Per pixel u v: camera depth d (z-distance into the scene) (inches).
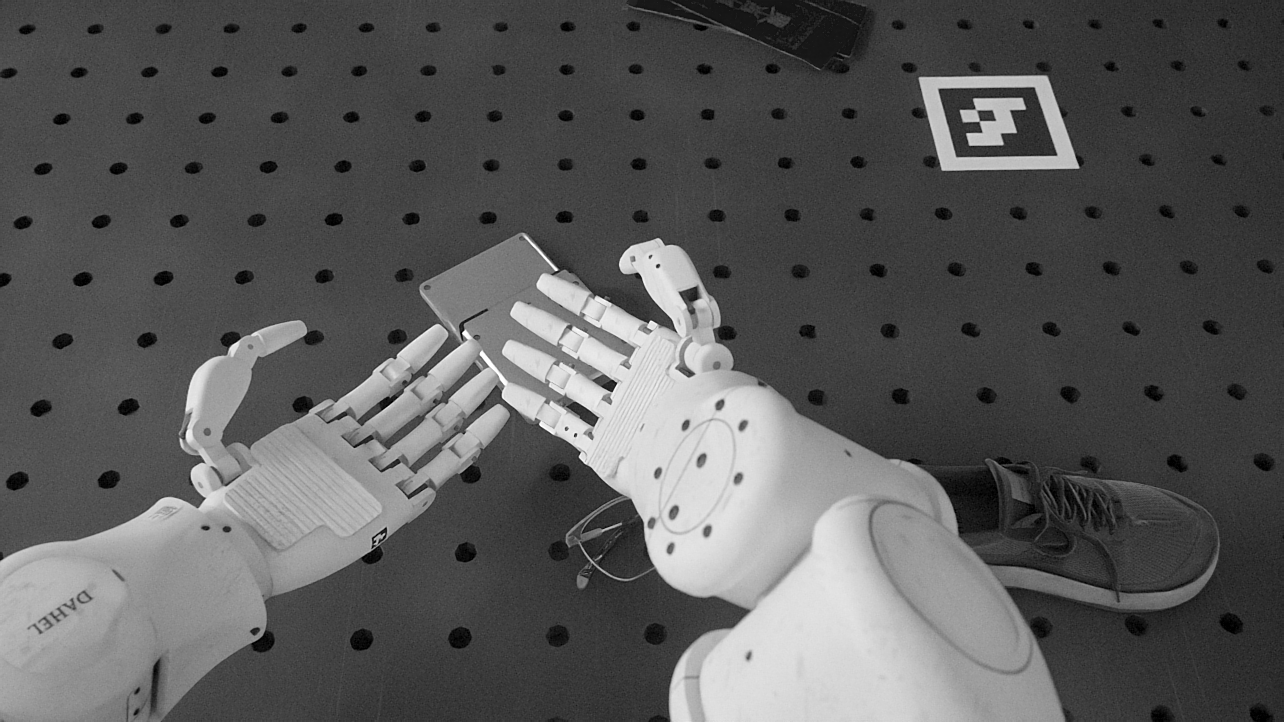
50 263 31.22
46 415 28.46
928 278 31.36
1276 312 30.86
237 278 31.19
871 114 35.01
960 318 30.59
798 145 34.21
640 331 24.31
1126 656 25.30
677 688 15.79
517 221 32.33
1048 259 31.81
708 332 21.43
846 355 29.85
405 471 25.07
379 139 34.10
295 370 29.33
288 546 22.64
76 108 34.67
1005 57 36.60
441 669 24.91
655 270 21.69
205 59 36.00
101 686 18.76
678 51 36.54
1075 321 30.59
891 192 33.17
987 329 30.39
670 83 35.68
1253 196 33.29
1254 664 25.24
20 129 34.13
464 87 35.44
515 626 25.50
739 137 34.37
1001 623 14.90
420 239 31.90
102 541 20.34
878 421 28.70
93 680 18.70
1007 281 31.34
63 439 28.07
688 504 16.89
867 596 13.80
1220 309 30.89
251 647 25.13
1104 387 29.39
